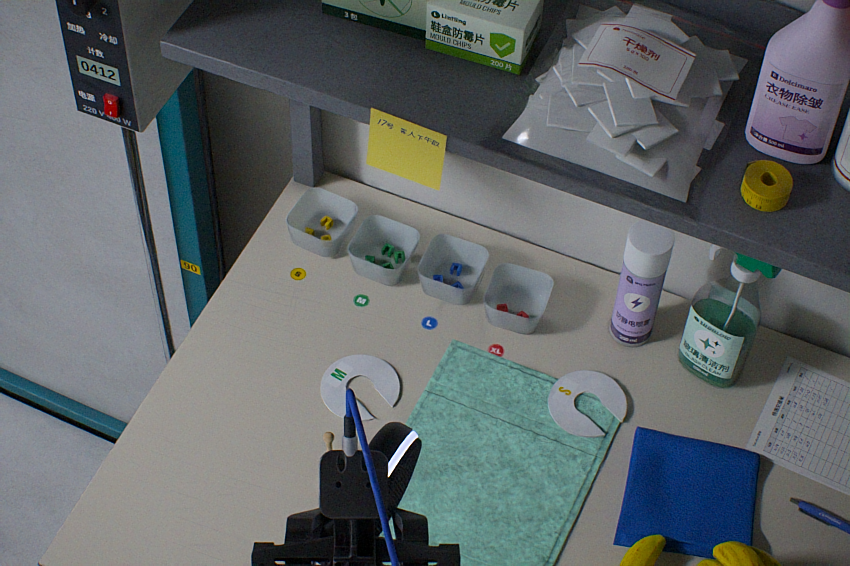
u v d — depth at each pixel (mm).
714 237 1298
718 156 1343
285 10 1451
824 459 1675
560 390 1725
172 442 1676
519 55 1381
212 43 1420
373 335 1776
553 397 1719
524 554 1596
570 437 1690
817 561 1596
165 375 1733
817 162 1342
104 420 2580
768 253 1283
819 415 1713
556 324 1791
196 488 1640
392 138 1382
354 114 1382
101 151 1977
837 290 1711
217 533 1606
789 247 1278
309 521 1090
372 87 1386
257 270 1832
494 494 1642
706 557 1597
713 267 1776
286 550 1050
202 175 1920
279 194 2040
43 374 2581
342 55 1412
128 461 1659
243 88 1901
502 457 1672
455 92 1384
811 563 1594
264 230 1872
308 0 1460
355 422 990
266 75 1394
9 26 1854
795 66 1252
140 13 1418
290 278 1826
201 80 1704
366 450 988
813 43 1231
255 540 1602
